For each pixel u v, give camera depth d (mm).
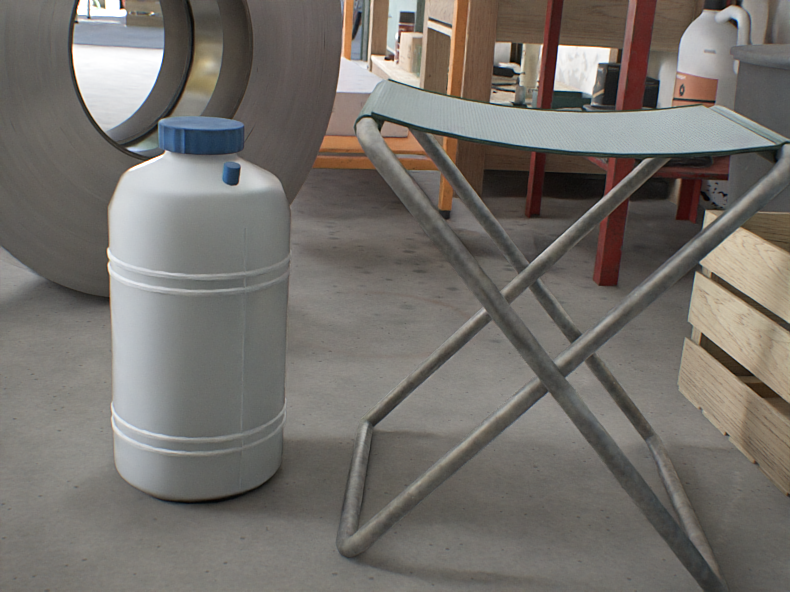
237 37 1635
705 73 2075
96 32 6477
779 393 1116
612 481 1107
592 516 1032
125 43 5861
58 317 1482
